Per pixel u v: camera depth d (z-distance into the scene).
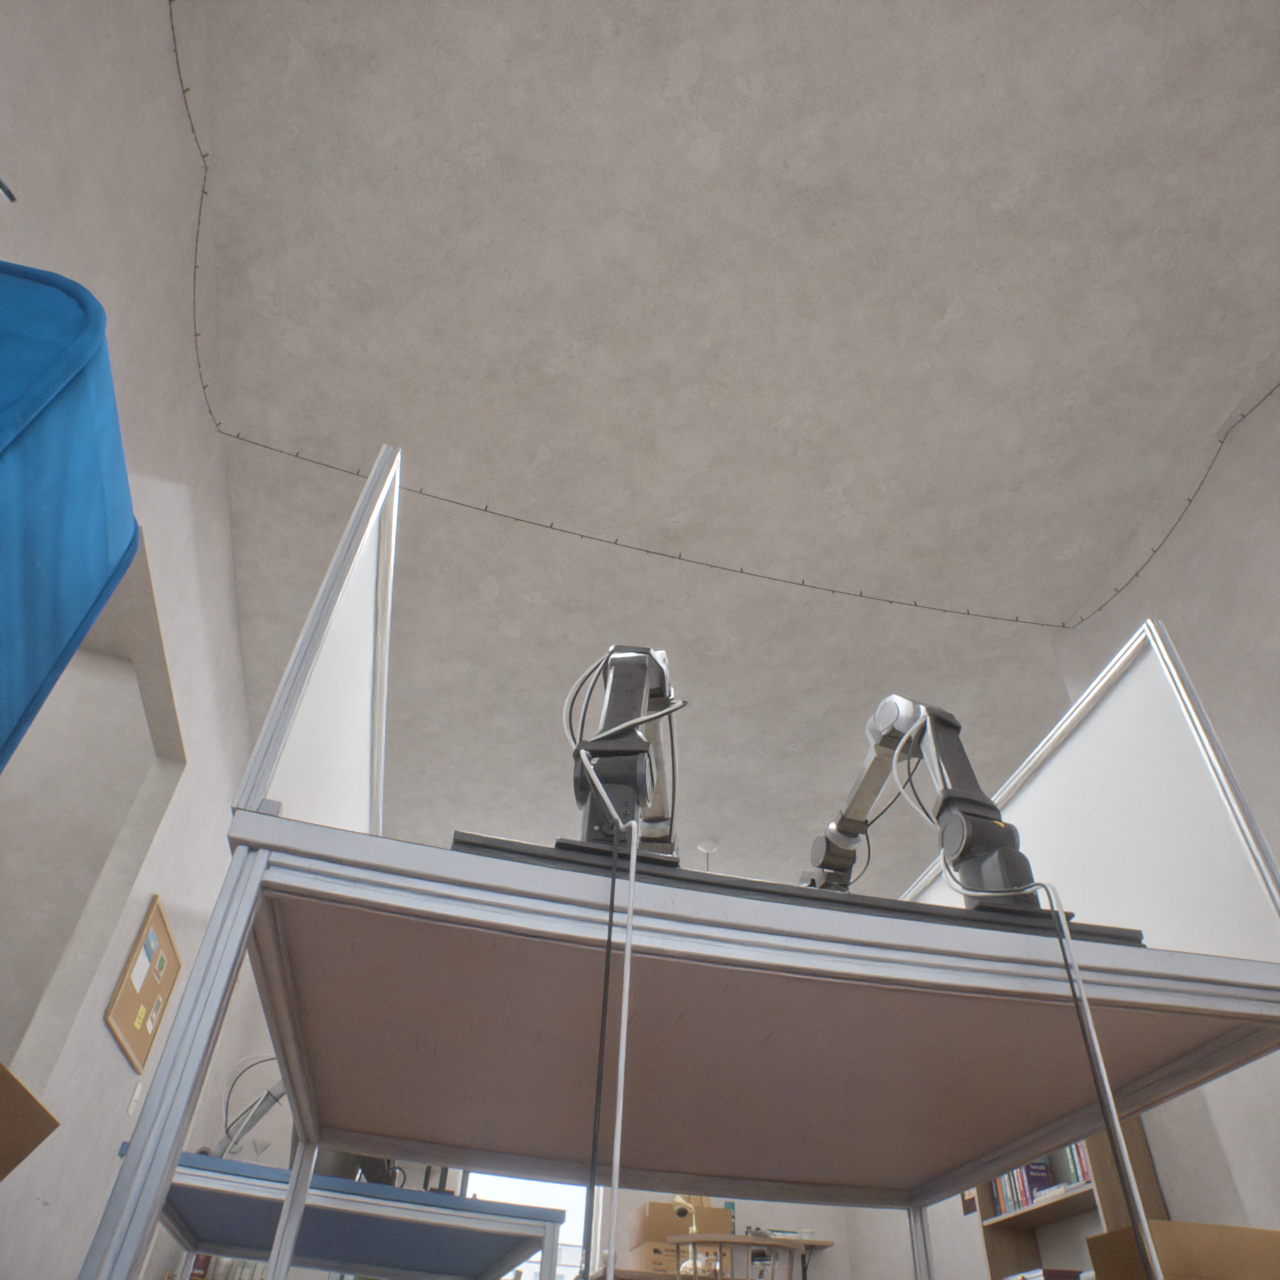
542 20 1.960
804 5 1.914
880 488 2.883
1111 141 2.076
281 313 2.522
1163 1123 3.084
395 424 2.789
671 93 2.069
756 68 2.018
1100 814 1.472
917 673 3.495
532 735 3.877
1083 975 0.925
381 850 0.832
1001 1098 1.257
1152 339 2.446
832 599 3.238
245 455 2.890
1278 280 2.291
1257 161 2.081
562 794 4.184
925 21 1.921
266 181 2.245
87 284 1.765
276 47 2.008
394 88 2.076
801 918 0.889
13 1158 0.983
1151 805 1.352
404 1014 1.094
